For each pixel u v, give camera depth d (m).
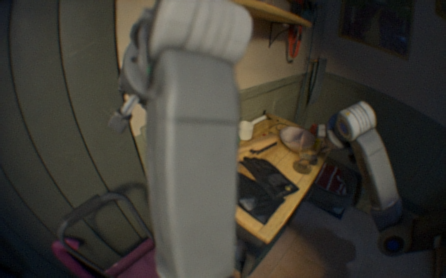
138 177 0.482
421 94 0.873
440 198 0.866
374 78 1.148
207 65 0.109
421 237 0.188
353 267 0.860
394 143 1.195
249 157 0.671
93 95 0.297
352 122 0.308
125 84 0.184
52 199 0.258
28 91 0.160
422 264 0.632
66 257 0.267
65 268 0.285
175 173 0.093
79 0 0.171
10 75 0.106
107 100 0.330
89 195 0.356
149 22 0.097
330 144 0.445
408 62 0.868
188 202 0.099
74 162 0.302
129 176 0.454
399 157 1.188
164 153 0.092
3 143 0.120
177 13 0.084
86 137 0.314
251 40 0.651
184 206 0.097
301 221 1.249
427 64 0.737
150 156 0.115
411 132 1.041
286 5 0.720
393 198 0.269
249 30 0.119
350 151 0.431
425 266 0.596
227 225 0.119
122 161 0.420
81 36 0.219
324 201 1.264
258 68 0.768
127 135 0.408
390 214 0.266
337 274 0.842
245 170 0.611
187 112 0.095
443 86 0.676
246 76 0.726
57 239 0.260
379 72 1.096
